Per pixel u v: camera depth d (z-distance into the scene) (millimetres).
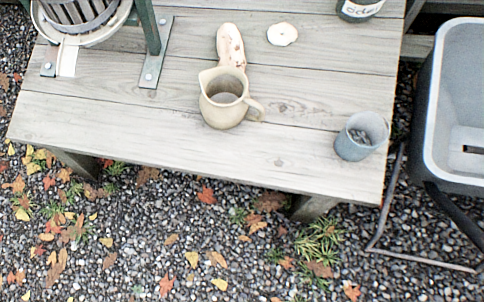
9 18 1844
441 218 1203
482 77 900
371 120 769
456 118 970
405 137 1014
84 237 1475
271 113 893
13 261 1532
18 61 1765
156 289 1363
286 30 919
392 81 842
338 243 1256
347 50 884
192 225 1391
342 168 826
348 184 815
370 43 874
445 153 962
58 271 1468
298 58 908
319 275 1241
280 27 924
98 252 1454
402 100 1314
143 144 955
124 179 1495
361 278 1219
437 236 1189
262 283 1281
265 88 910
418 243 1200
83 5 770
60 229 1514
